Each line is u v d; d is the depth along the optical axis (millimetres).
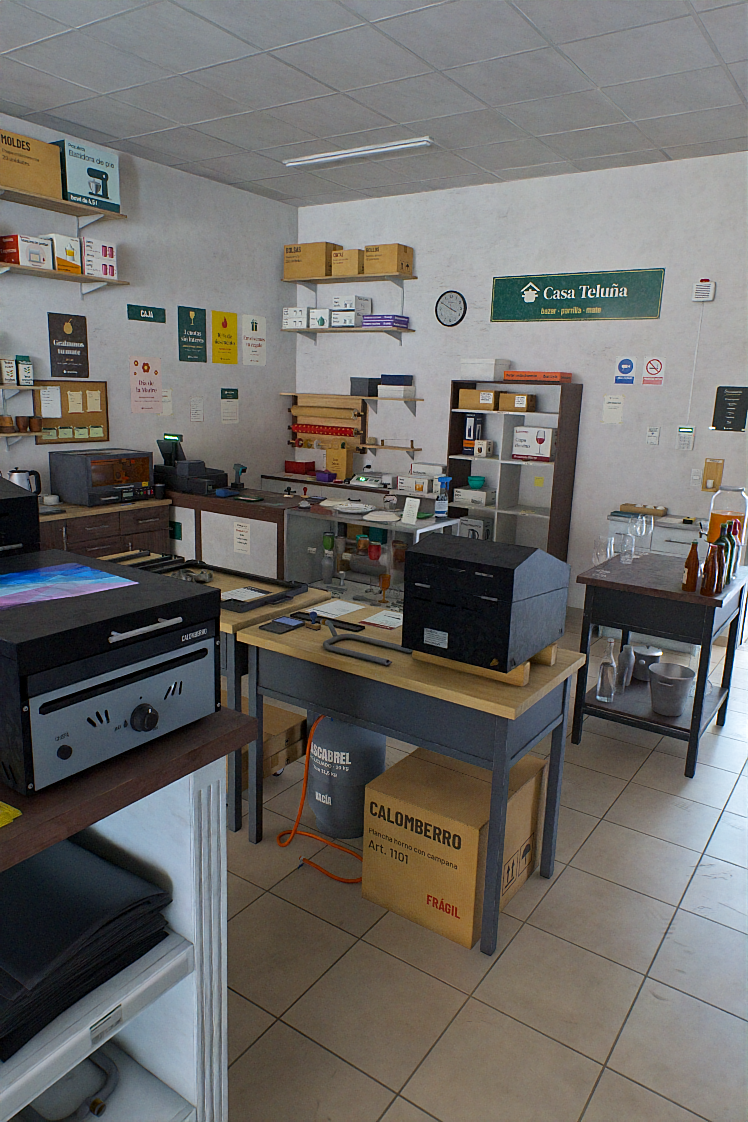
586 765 3744
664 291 5402
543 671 2541
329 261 6637
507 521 6147
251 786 2977
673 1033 2210
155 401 6022
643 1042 2176
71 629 1098
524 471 6191
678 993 2355
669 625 3606
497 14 3273
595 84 3980
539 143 4964
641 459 5674
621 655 4146
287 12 3319
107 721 1216
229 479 6820
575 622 6023
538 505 6172
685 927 2643
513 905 2720
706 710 3888
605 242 5570
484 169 5585
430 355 6505
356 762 2972
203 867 1393
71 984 1252
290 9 3291
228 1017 2209
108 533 5148
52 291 5193
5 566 1433
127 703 1206
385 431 6881
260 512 5138
